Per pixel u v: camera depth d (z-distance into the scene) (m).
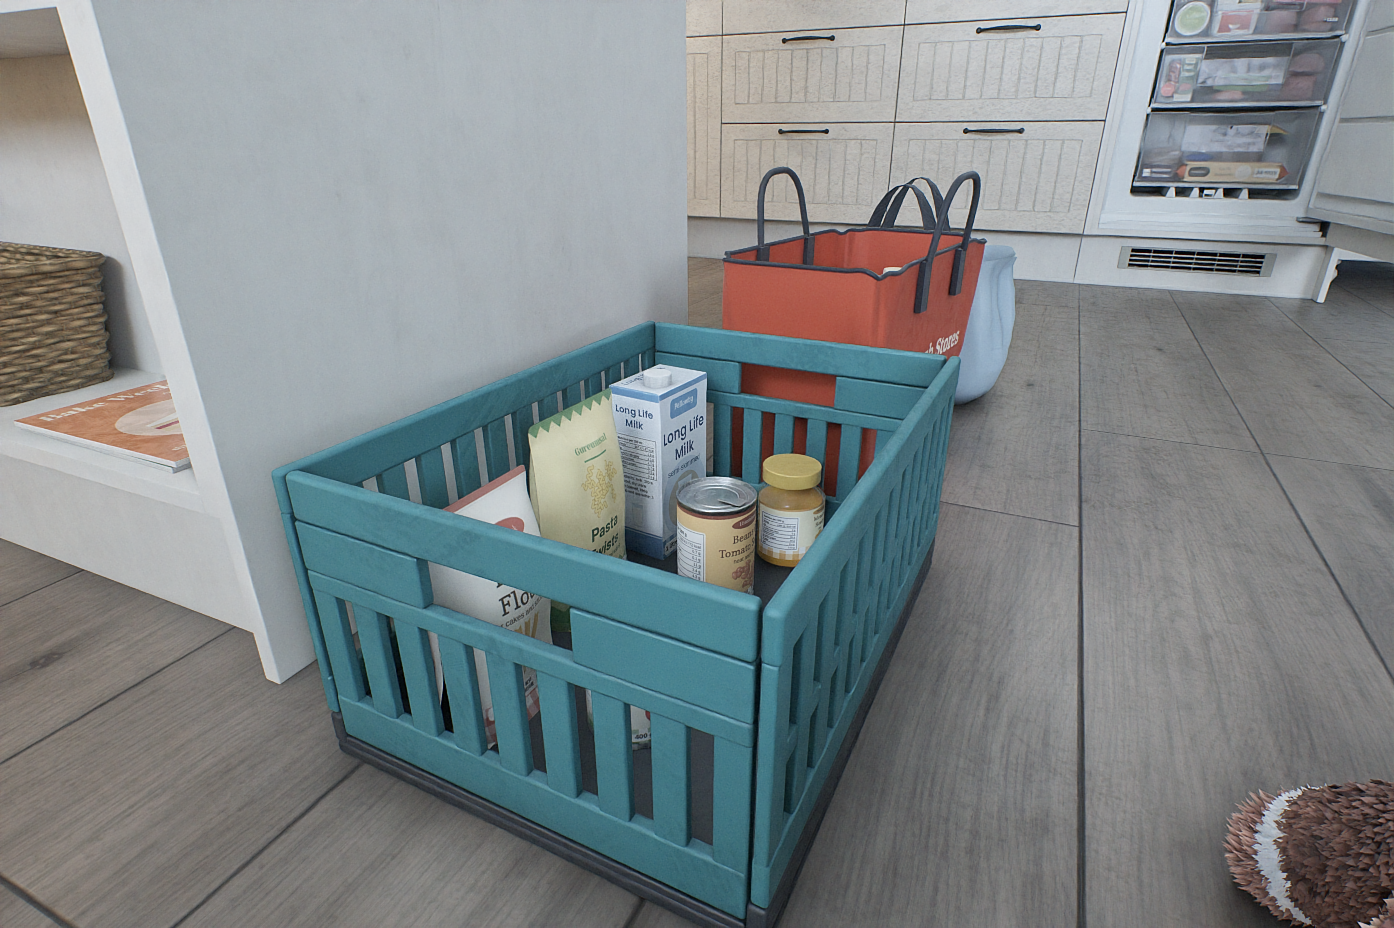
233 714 0.610
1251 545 0.860
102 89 0.464
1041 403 1.317
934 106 2.324
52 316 0.791
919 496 0.652
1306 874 0.409
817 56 2.412
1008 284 1.247
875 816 0.518
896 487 0.537
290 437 0.611
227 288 0.543
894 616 0.638
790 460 0.785
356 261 0.640
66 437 0.676
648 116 1.031
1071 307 2.054
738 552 0.694
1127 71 2.109
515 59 0.774
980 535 0.882
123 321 0.878
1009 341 1.280
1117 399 1.337
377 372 0.680
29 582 0.790
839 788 0.540
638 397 0.744
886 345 0.825
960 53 2.244
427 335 0.728
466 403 0.613
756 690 0.362
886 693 0.632
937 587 0.780
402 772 0.541
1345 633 0.708
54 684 0.643
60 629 0.715
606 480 0.681
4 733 0.590
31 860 0.487
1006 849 0.494
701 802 0.514
